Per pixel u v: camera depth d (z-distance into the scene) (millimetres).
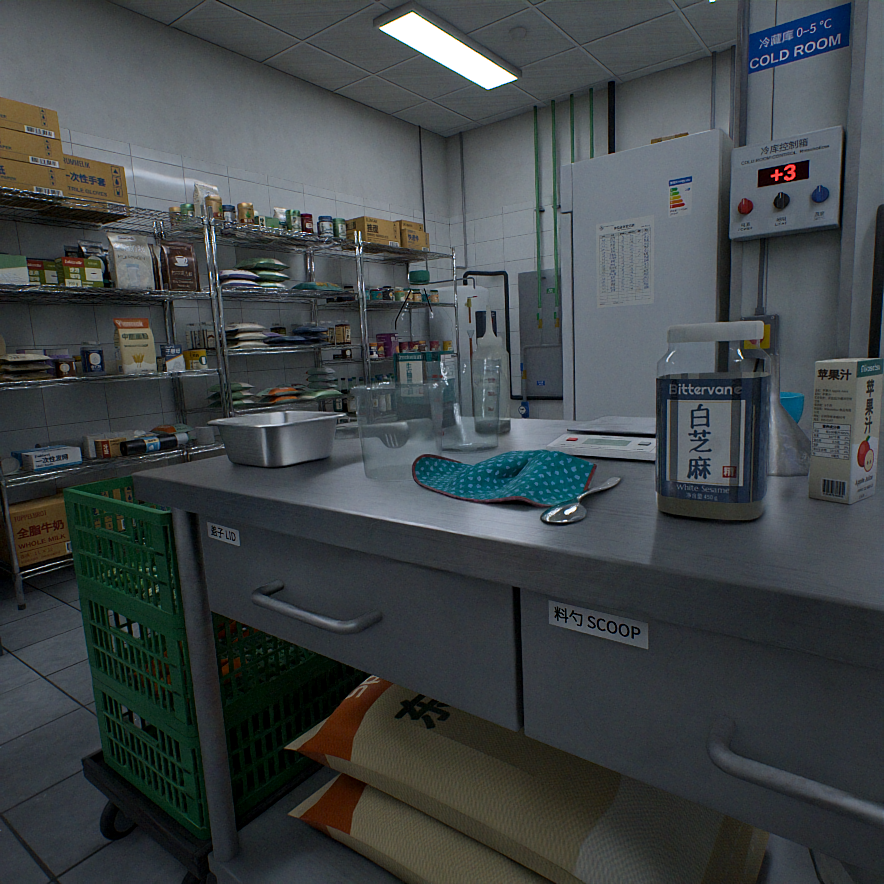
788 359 1875
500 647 540
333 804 966
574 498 576
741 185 1800
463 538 518
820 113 1731
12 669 2062
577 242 2245
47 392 3057
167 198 3491
